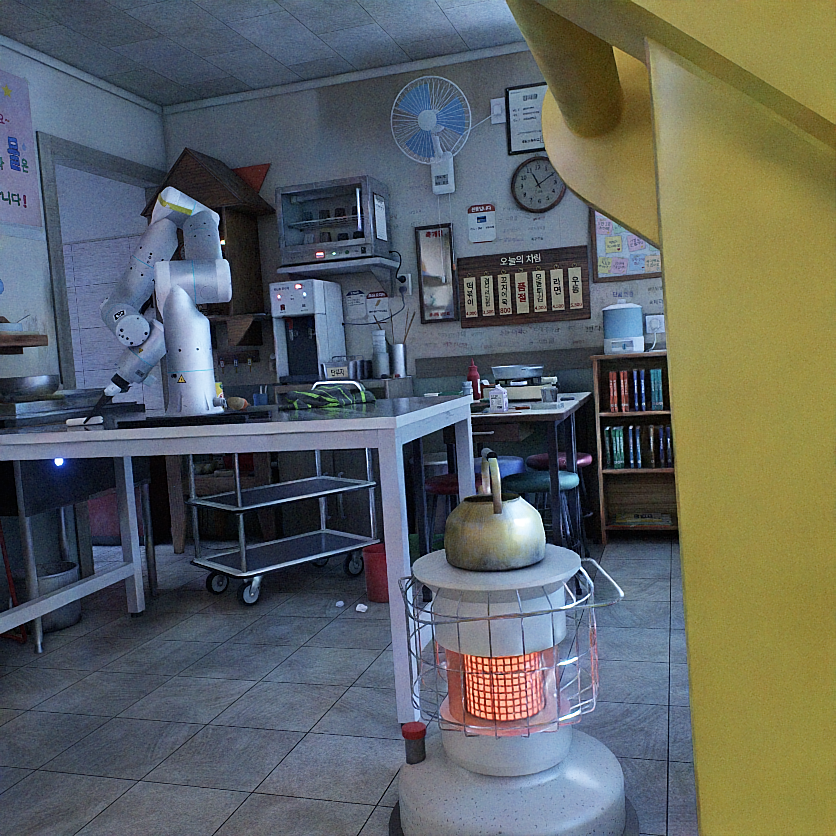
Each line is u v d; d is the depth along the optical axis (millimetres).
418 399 2766
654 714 2131
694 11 251
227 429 2191
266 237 4564
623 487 4092
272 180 4523
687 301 276
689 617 286
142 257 2549
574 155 970
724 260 271
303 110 4433
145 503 3559
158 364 4789
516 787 1547
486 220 4194
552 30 629
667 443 3848
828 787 277
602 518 3944
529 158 4074
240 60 4049
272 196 4531
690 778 1811
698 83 269
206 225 2443
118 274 4815
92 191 4816
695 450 280
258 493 3594
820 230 262
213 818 1781
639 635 2708
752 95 262
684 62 269
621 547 3876
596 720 2120
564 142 972
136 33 3643
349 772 1940
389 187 4330
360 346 4458
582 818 1478
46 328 3753
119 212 4775
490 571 1560
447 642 1575
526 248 4148
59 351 3809
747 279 270
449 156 4164
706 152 270
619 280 4008
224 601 3431
